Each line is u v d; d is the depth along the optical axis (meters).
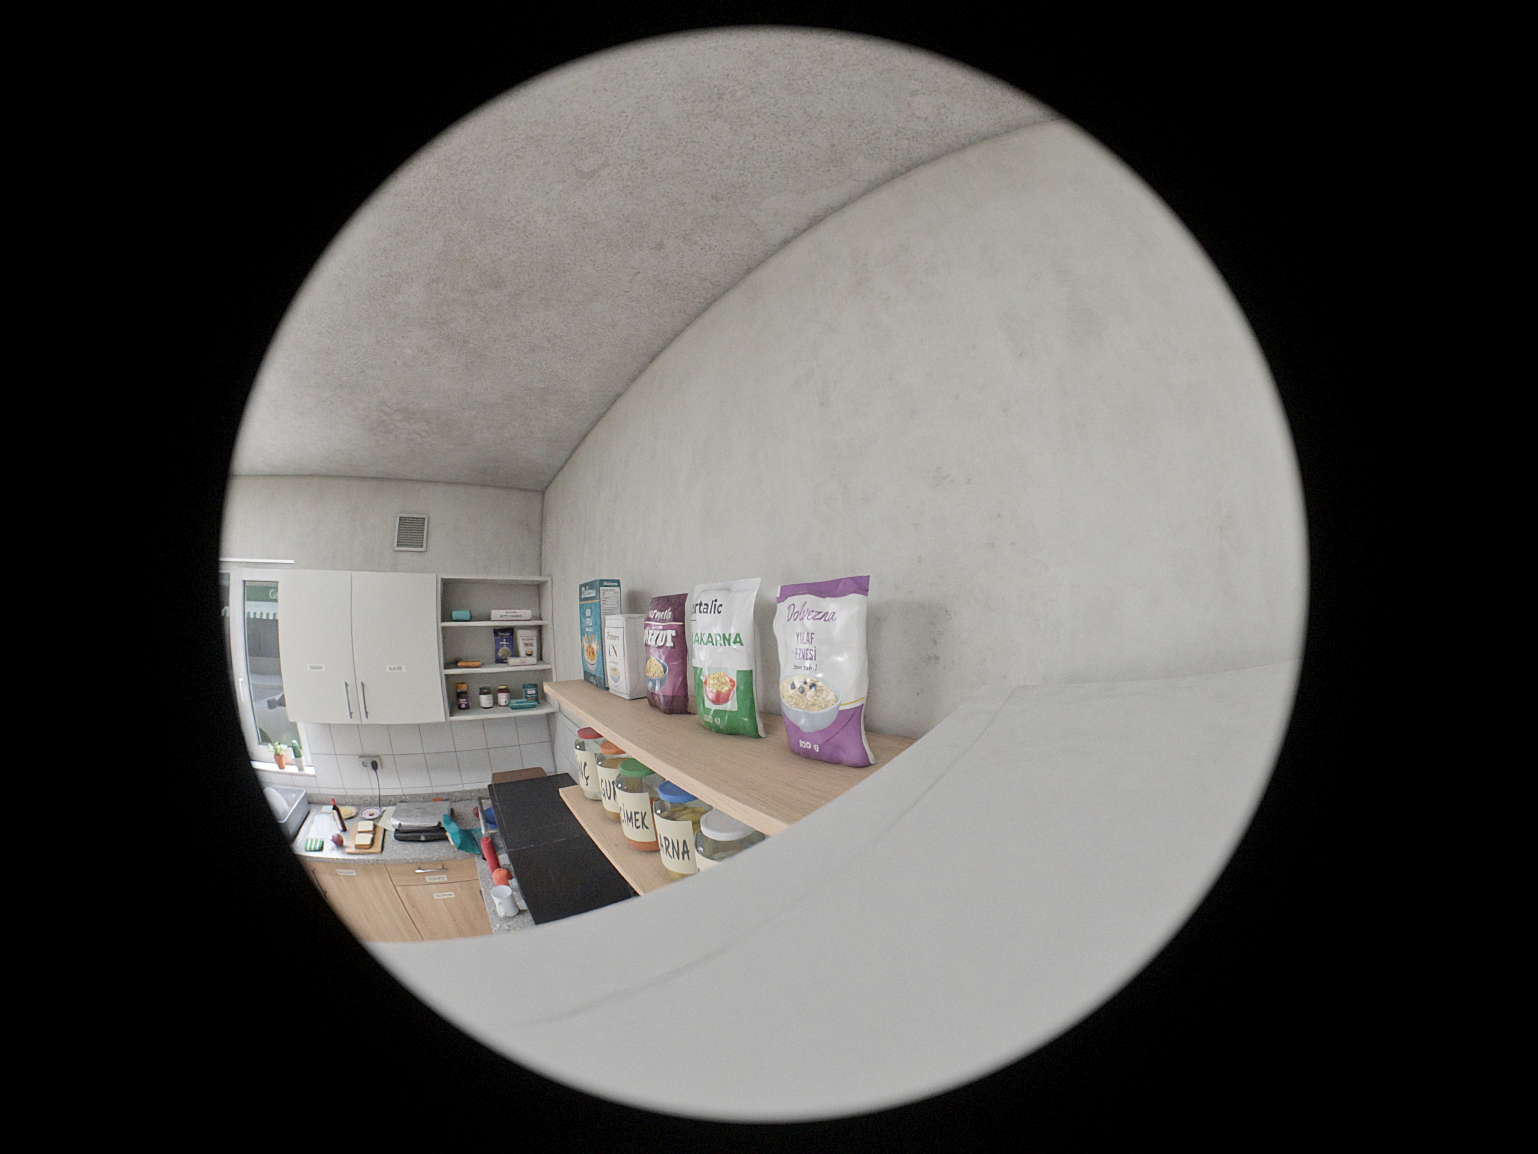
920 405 0.458
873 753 0.420
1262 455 0.134
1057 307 0.303
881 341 0.496
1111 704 0.194
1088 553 0.312
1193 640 0.215
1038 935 0.050
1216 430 0.181
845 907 0.084
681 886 0.097
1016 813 0.113
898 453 0.485
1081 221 0.236
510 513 1.942
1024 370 0.351
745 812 0.314
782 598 0.496
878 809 0.143
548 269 0.599
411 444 1.169
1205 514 0.205
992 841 0.101
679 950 0.067
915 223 0.426
